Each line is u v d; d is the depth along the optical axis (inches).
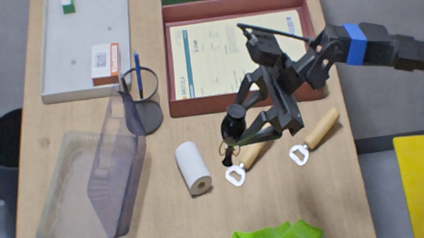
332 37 48.47
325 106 65.35
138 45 70.11
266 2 70.97
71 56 69.54
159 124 64.54
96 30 71.22
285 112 49.69
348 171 61.59
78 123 65.37
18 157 96.34
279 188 60.96
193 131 64.42
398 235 101.75
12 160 95.75
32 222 60.05
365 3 89.90
